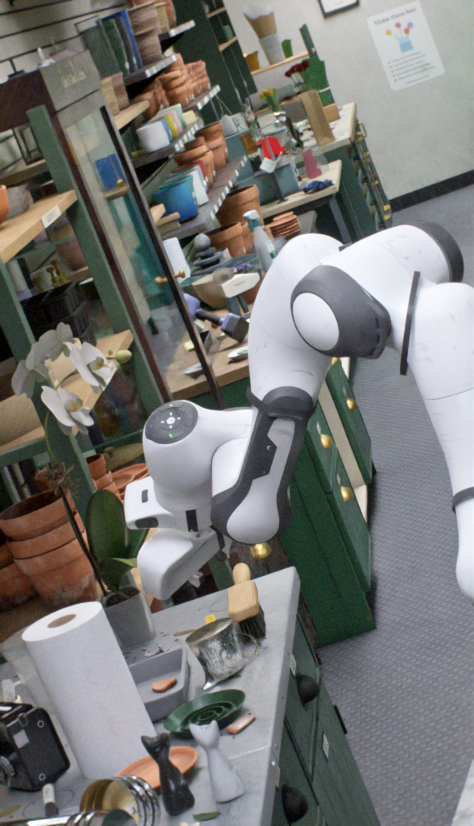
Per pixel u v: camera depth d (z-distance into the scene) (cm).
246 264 665.6
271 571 526.8
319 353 228.4
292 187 1015.2
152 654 331.2
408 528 663.8
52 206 409.8
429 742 484.1
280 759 289.2
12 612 390.4
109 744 281.4
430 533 649.2
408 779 467.5
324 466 577.3
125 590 339.5
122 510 331.7
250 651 314.0
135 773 276.5
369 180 1191.7
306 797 283.9
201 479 248.2
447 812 441.8
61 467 353.4
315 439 579.0
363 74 1389.6
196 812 258.6
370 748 494.5
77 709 280.5
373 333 210.8
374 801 462.5
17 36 662.0
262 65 1392.6
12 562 390.7
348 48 1385.8
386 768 478.6
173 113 778.5
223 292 634.7
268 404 229.8
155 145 731.3
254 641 310.4
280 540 558.4
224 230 858.7
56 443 352.4
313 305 211.0
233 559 480.0
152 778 272.3
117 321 442.7
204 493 250.9
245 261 716.4
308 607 579.4
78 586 370.7
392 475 735.7
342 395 701.6
